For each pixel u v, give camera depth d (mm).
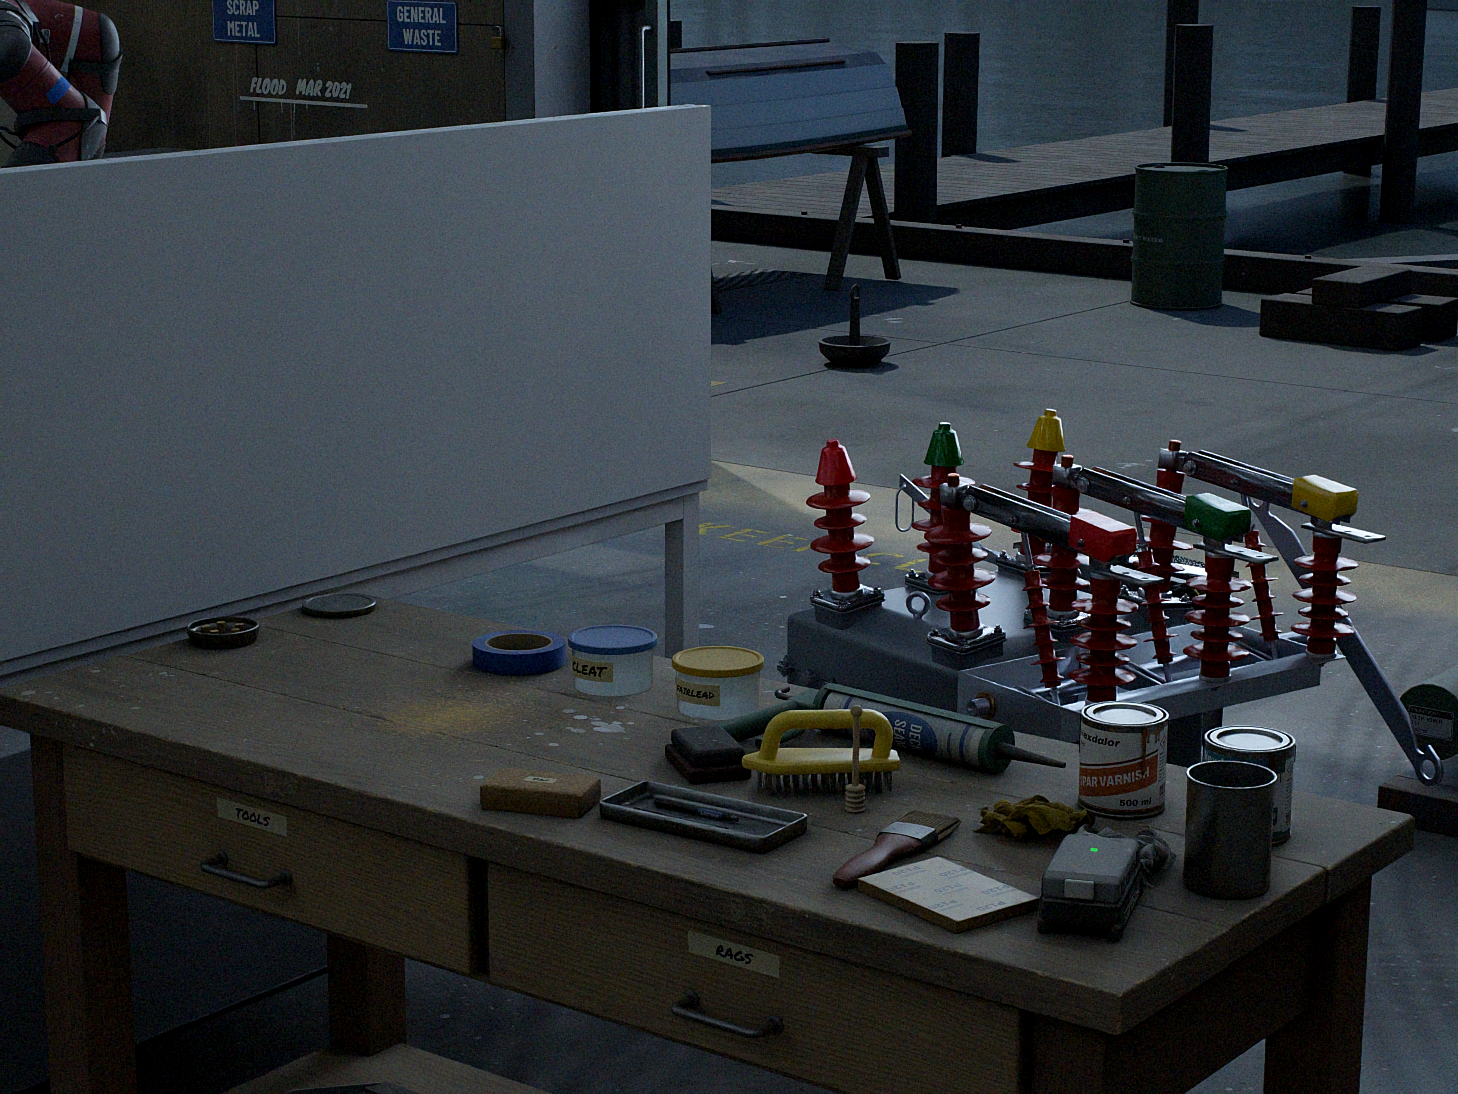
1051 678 4340
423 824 2859
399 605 3655
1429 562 7393
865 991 2565
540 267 4064
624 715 3173
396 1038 3760
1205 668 4387
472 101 8666
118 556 3518
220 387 3611
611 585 7128
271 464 3701
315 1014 4422
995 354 10642
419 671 3348
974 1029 2497
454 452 3977
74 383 3424
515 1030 4363
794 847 2738
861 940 2539
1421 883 5016
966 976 2475
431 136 3849
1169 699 4390
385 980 3726
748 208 14041
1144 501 4462
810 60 12263
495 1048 4295
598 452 4228
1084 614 4683
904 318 11517
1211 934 2514
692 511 4457
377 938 2953
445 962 2897
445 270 3909
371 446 3844
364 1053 3725
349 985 3719
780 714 2894
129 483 3515
